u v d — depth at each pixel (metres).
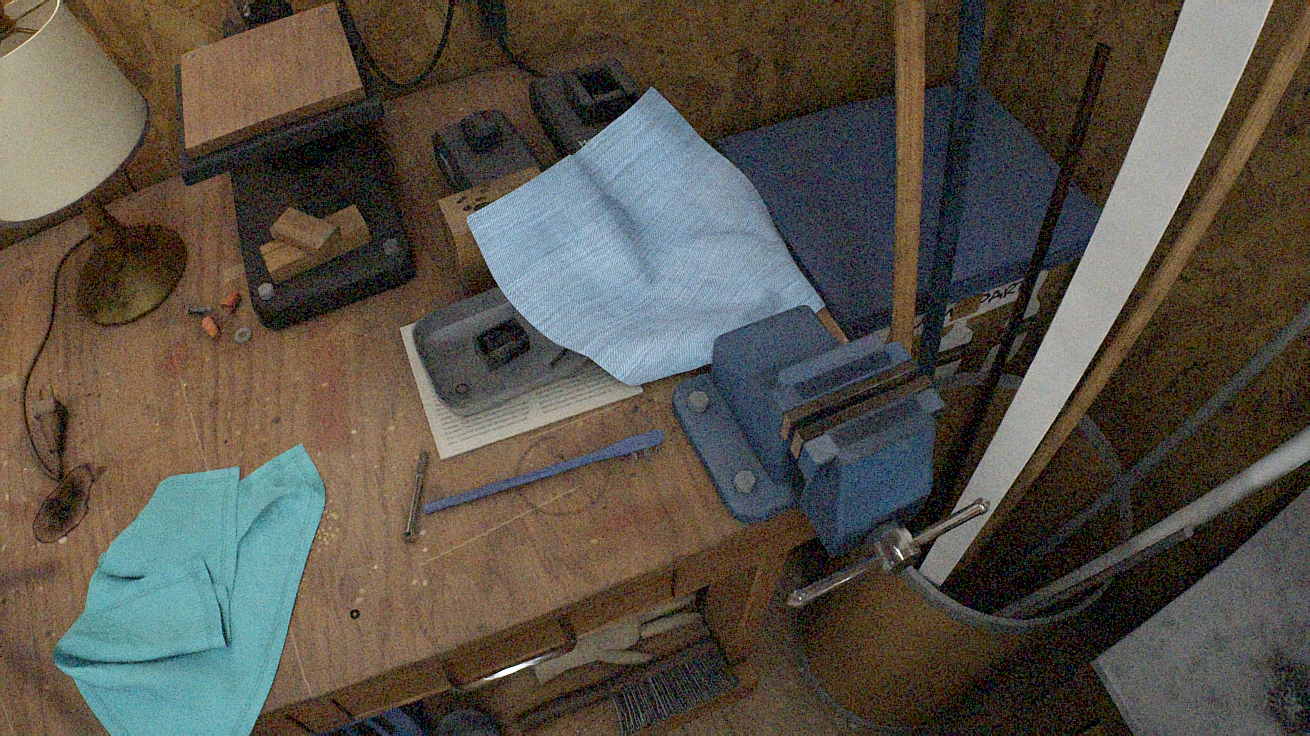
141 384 0.704
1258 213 0.918
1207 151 0.966
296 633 0.582
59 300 0.761
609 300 0.745
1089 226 1.096
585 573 0.616
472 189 0.727
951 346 1.206
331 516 0.637
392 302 0.757
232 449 0.669
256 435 0.677
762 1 1.041
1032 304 1.217
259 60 0.638
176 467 0.657
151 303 0.747
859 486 0.544
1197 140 0.315
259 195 0.799
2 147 0.546
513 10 0.910
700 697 1.212
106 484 0.645
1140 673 0.559
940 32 1.211
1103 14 1.046
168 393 0.699
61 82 0.553
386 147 0.877
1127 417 1.283
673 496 0.652
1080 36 1.105
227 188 0.847
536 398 0.697
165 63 0.764
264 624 0.583
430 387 0.702
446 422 0.684
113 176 0.616
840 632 1.238
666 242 0.796
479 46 0.928
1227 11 0.260
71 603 0.581
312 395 0.700
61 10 0.547
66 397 0.694
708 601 1.234
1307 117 0.794
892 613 1.061
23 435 0.669
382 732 1.025
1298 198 0.848
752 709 1.412
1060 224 1.096
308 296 0.726
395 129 0.893
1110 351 0.990
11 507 0.627
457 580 0.611
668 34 1.025
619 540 0.631
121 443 0.668
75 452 0.661
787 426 0.550
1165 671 0.558
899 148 0.598
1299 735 0.513
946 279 0.918
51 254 0.799
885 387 0.568
